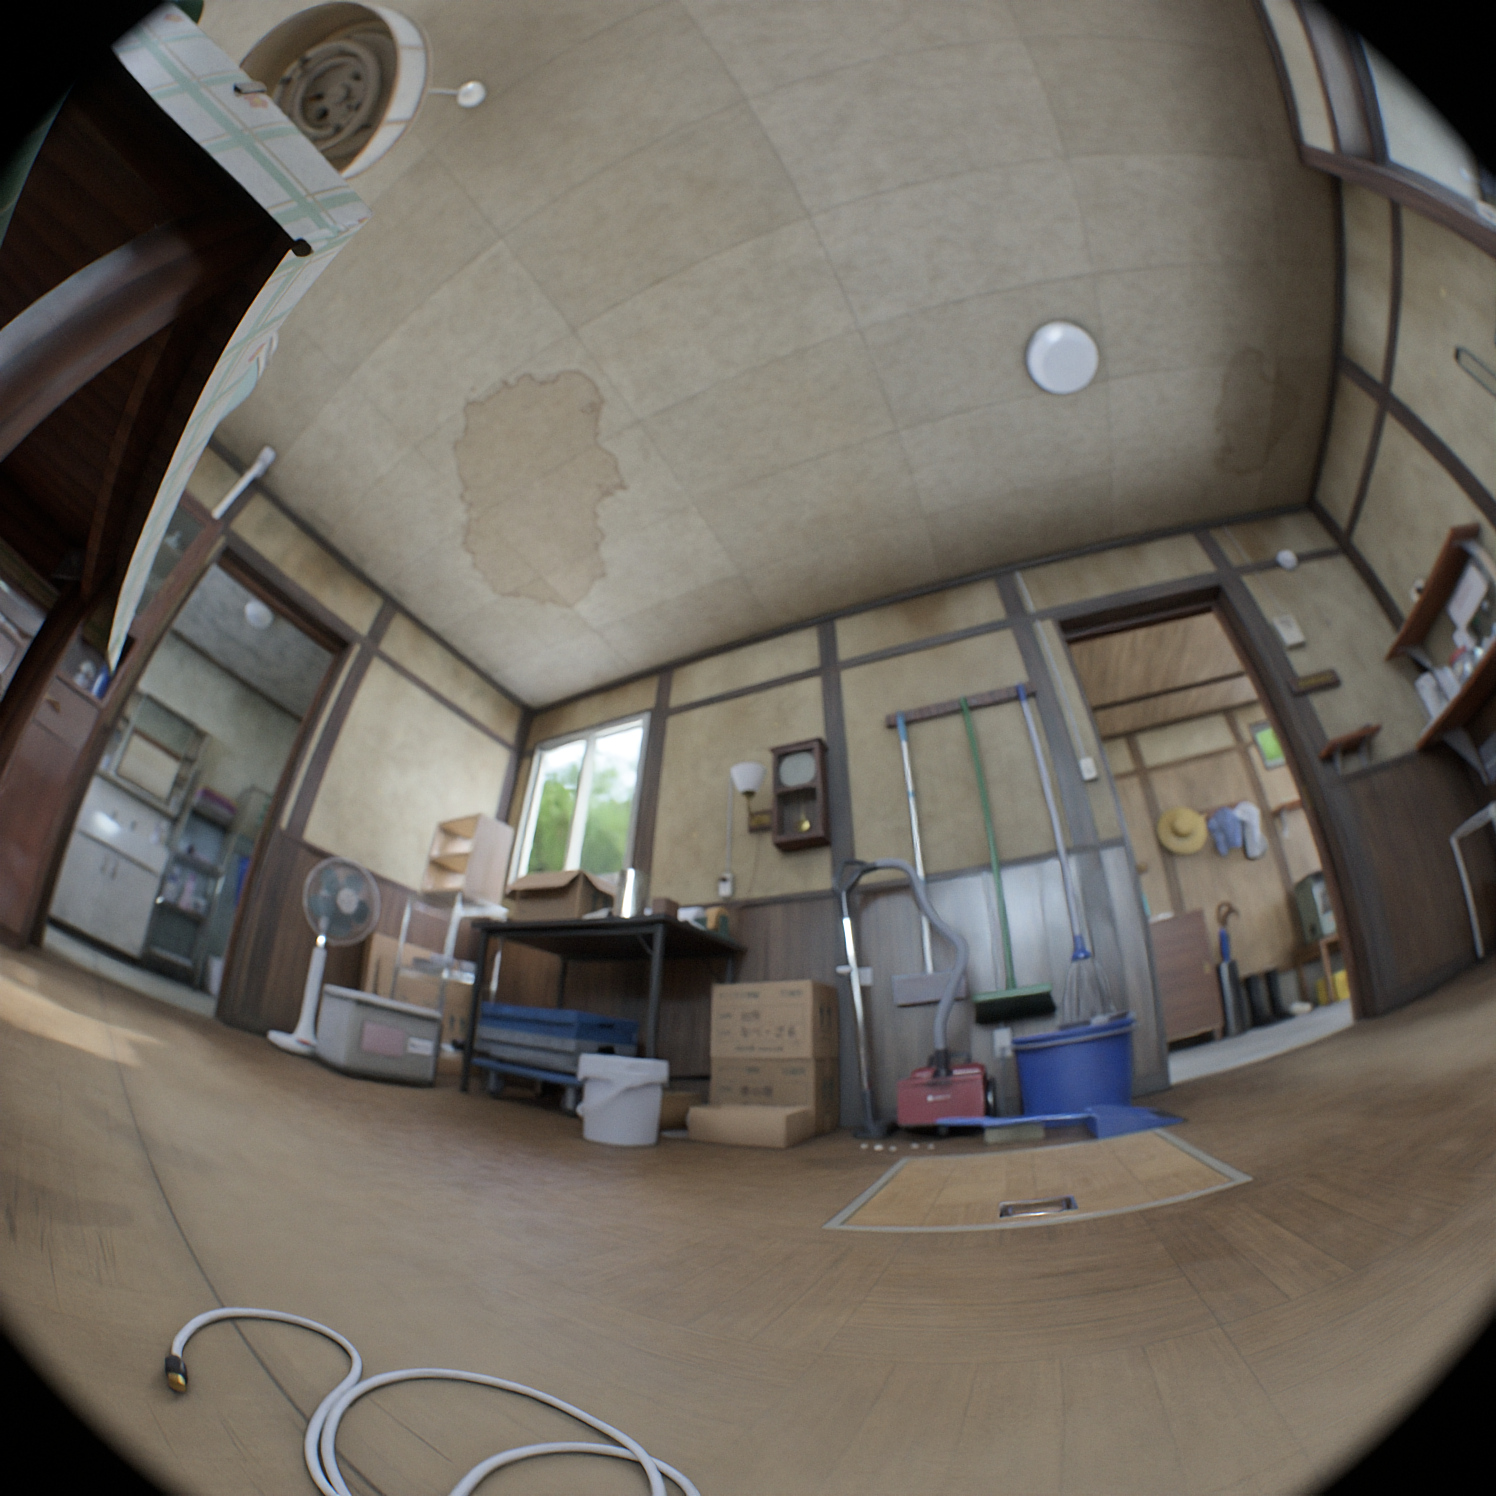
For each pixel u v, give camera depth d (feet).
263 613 9.164
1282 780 9.952
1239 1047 5.803
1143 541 7.570
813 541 8.473
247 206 0.531
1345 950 3.964
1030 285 4.632
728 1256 1.677
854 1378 0.756
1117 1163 2.264
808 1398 0.682
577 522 8.173
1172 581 7.014
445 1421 0.418
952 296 4.962
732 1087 5.664
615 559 8.852
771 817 8.380
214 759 10.406
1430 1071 1.053
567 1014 6.056
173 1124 1.273
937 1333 0.930
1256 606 6.108
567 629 10.320
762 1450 0.489
